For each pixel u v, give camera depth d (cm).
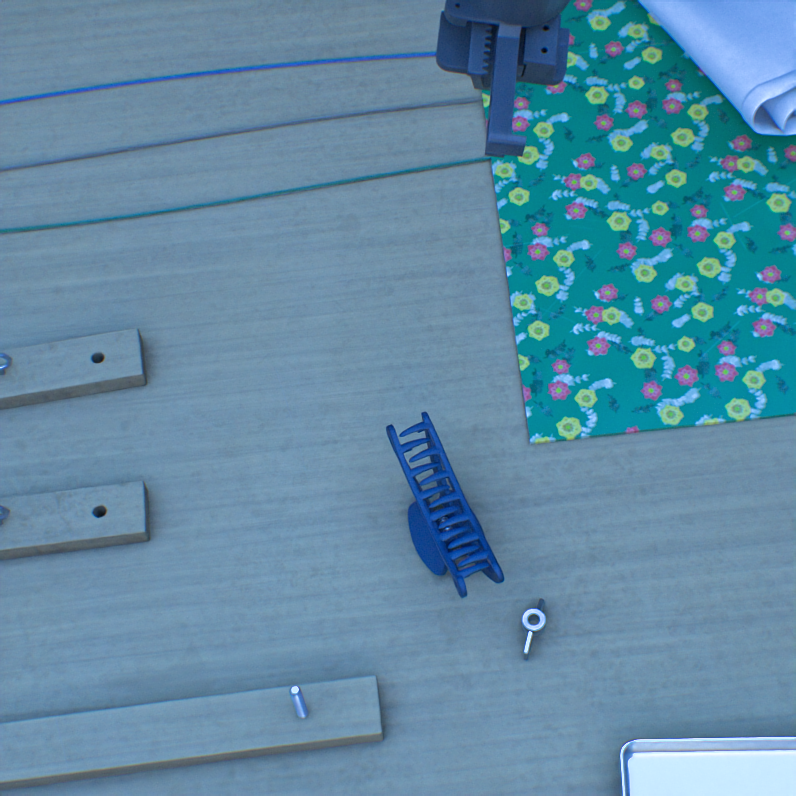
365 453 102.4
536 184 110.3
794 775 91.6
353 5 118.4
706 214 108.4
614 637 96.1
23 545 99.5
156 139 114.2
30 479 103.0
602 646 95.9
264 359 105.9
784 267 106.3
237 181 112.2
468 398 103.7
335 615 97.8
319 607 98.0
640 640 96.0
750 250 107.0
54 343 105.7
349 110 114.3
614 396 102.9
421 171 111.7
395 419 103.4
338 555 99.5
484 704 94.8
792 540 98.2
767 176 109.5
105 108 115.6
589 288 106.5
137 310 108.1
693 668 95.0
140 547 100.5
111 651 97.6
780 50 105.7
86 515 100.1
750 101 103.9
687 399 102.5
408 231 109.6
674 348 104.1
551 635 96.4
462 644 96.5
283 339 106.4
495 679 95.4
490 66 83.6
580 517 99.6
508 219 109.2
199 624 98.0
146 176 112.8
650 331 104.8
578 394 103.1
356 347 105.8
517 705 94.7
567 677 95.2
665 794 91.5
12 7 120.1
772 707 93.8
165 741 93.5
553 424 102.2
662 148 111.0
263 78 116.0
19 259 110.4
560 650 96.0
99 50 117.9
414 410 103.6
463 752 93.6
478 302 106.8
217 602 98.6
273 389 104.8
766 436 101.3
